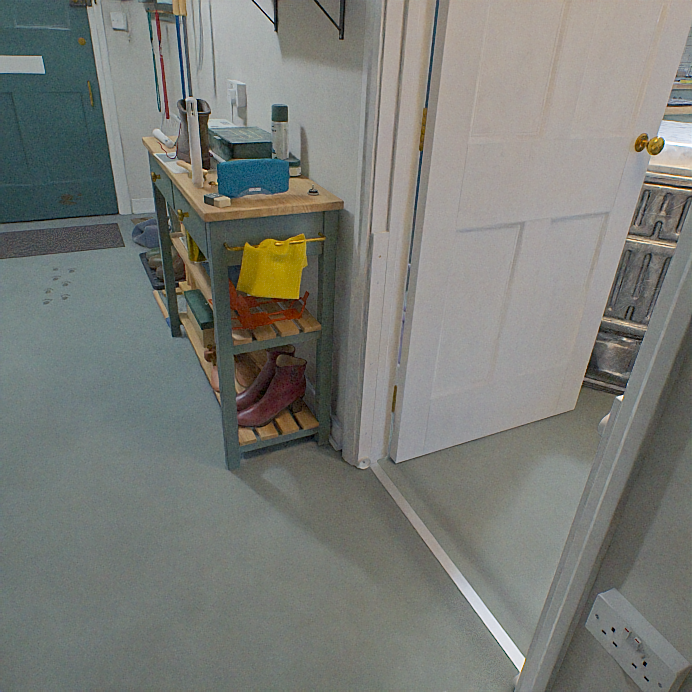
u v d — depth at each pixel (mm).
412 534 1632
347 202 1563
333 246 1601
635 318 2129
